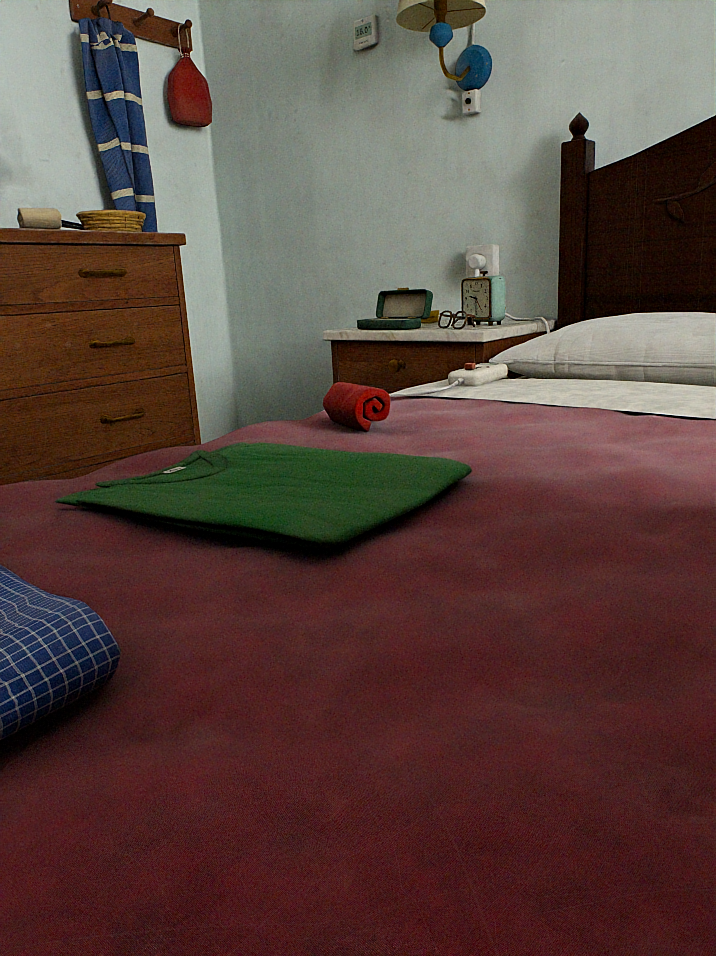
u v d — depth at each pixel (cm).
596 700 30.8
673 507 52.4
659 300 157.0
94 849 23.0
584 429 84.7
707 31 145.0
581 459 69.4
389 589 43.0
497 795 24.1
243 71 226.8
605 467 65.6
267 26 216.5
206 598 42.7
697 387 102.2
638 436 81.1
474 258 183.0
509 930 19.7
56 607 33.6
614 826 22.7
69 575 45.8
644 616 36.2
